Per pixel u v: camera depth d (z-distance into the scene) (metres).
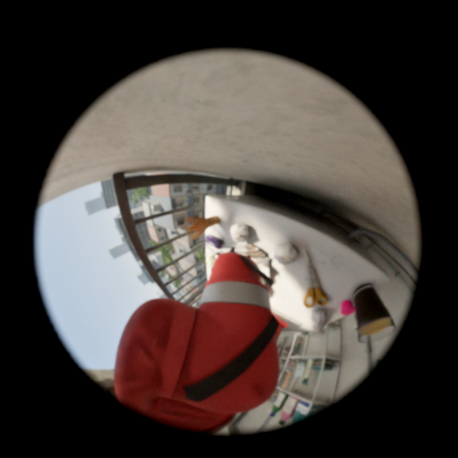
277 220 0.185
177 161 0.130
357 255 0.088
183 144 0.065
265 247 0.229
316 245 0.147
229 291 0.069
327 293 0.150
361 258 0.081
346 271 0.110
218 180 0.364
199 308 0.066
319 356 0.206
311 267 0.161
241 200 0.290
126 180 0.123
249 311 0.055
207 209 0.303
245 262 0.111
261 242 0.231
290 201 0.763
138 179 0.145
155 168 0.158
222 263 0.110
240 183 0.477
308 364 0.240
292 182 0.188
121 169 0.086
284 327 0.273
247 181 0.466
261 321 0.051
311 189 0.174
